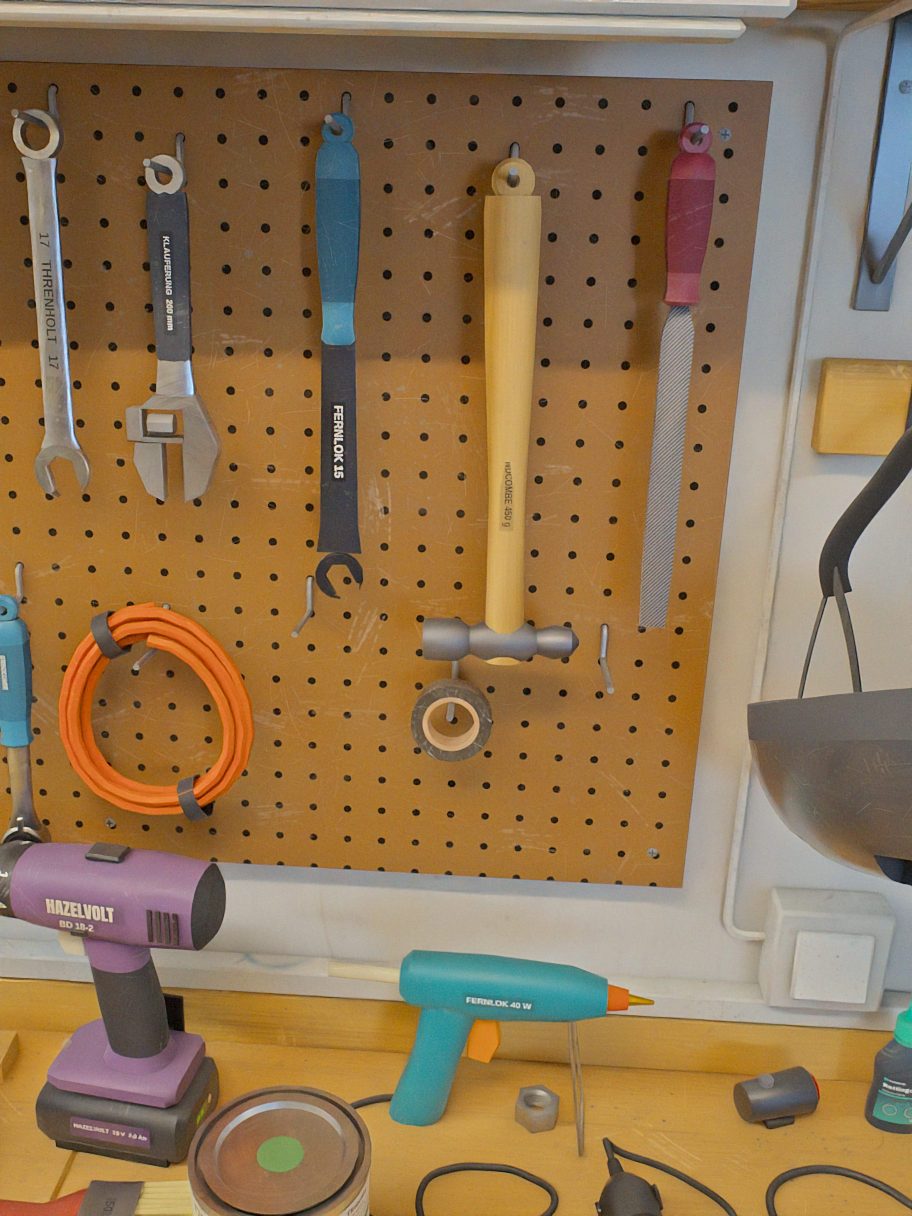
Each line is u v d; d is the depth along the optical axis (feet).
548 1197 2.662
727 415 2.460
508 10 1.673
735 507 2.606
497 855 2.854
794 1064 3.023
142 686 2.753
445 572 2.614
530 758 2.759
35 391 2.527
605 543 2.570
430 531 2.583
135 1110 2.690
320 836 2.864
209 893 2.526
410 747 2.767
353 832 2.855
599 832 2.816
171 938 2.519
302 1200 2.160
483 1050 2.785
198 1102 2.742
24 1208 2.538
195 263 2.416
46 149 2.247
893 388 2.434
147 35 2.346
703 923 2.978
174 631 2.551
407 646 2.680
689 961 3.020
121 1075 2.692
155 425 2.379
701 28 1.670
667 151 2.292
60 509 2.615
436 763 2.778
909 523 2.596
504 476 2.344
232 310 2.444
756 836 2.885
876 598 2.659
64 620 2.707
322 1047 3.091
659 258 2.360
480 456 2.520
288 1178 2.221
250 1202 2.153
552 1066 3.058
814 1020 2.965
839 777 2.043
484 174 2.325
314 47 2.336
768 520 2.612
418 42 2.322
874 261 2.395
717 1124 2.884
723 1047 3.018
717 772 2.831
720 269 2.361
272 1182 2.211
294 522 2.594
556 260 2.373
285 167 2.342
